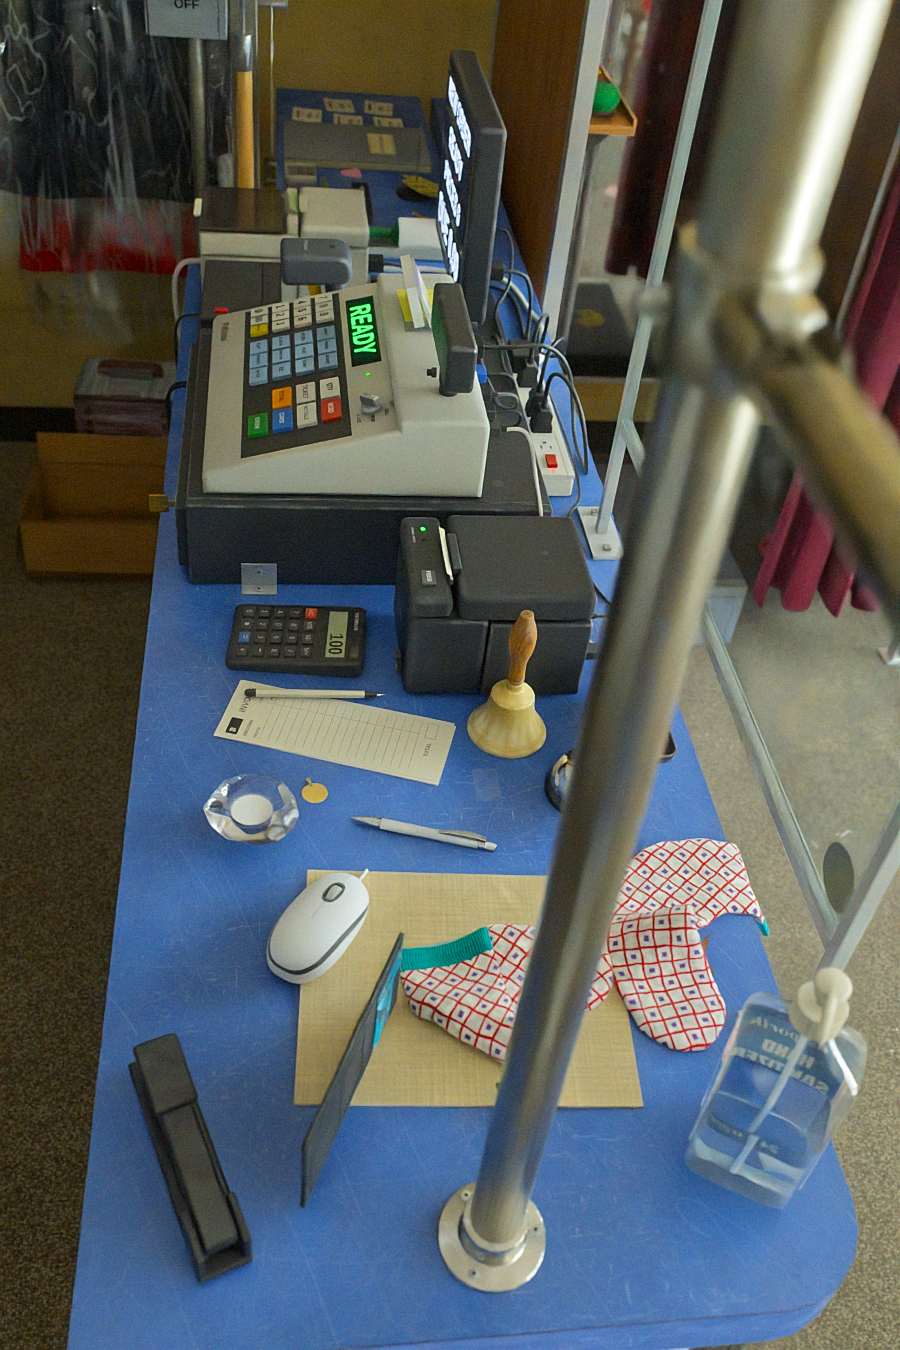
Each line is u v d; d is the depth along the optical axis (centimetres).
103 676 259.6
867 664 286.5
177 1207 87.7
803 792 253.7
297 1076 96.6
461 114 170.9
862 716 272.9
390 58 269.6
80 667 261.0
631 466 309.1
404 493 137.9
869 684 281.2
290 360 147.2
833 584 267.6
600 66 228.2
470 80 172.1
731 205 37.6
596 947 62.8
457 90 174.8
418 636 124.1
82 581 282.1
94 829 229.2
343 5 261.5
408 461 135.1
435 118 269.1
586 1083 98.5
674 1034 102.1
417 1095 96.3
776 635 291.4
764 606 299.3
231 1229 84.3
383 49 268.2
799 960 222.1
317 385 142.5
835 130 36.0
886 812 251.7
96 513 298.6
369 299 155.8
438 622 123.4
